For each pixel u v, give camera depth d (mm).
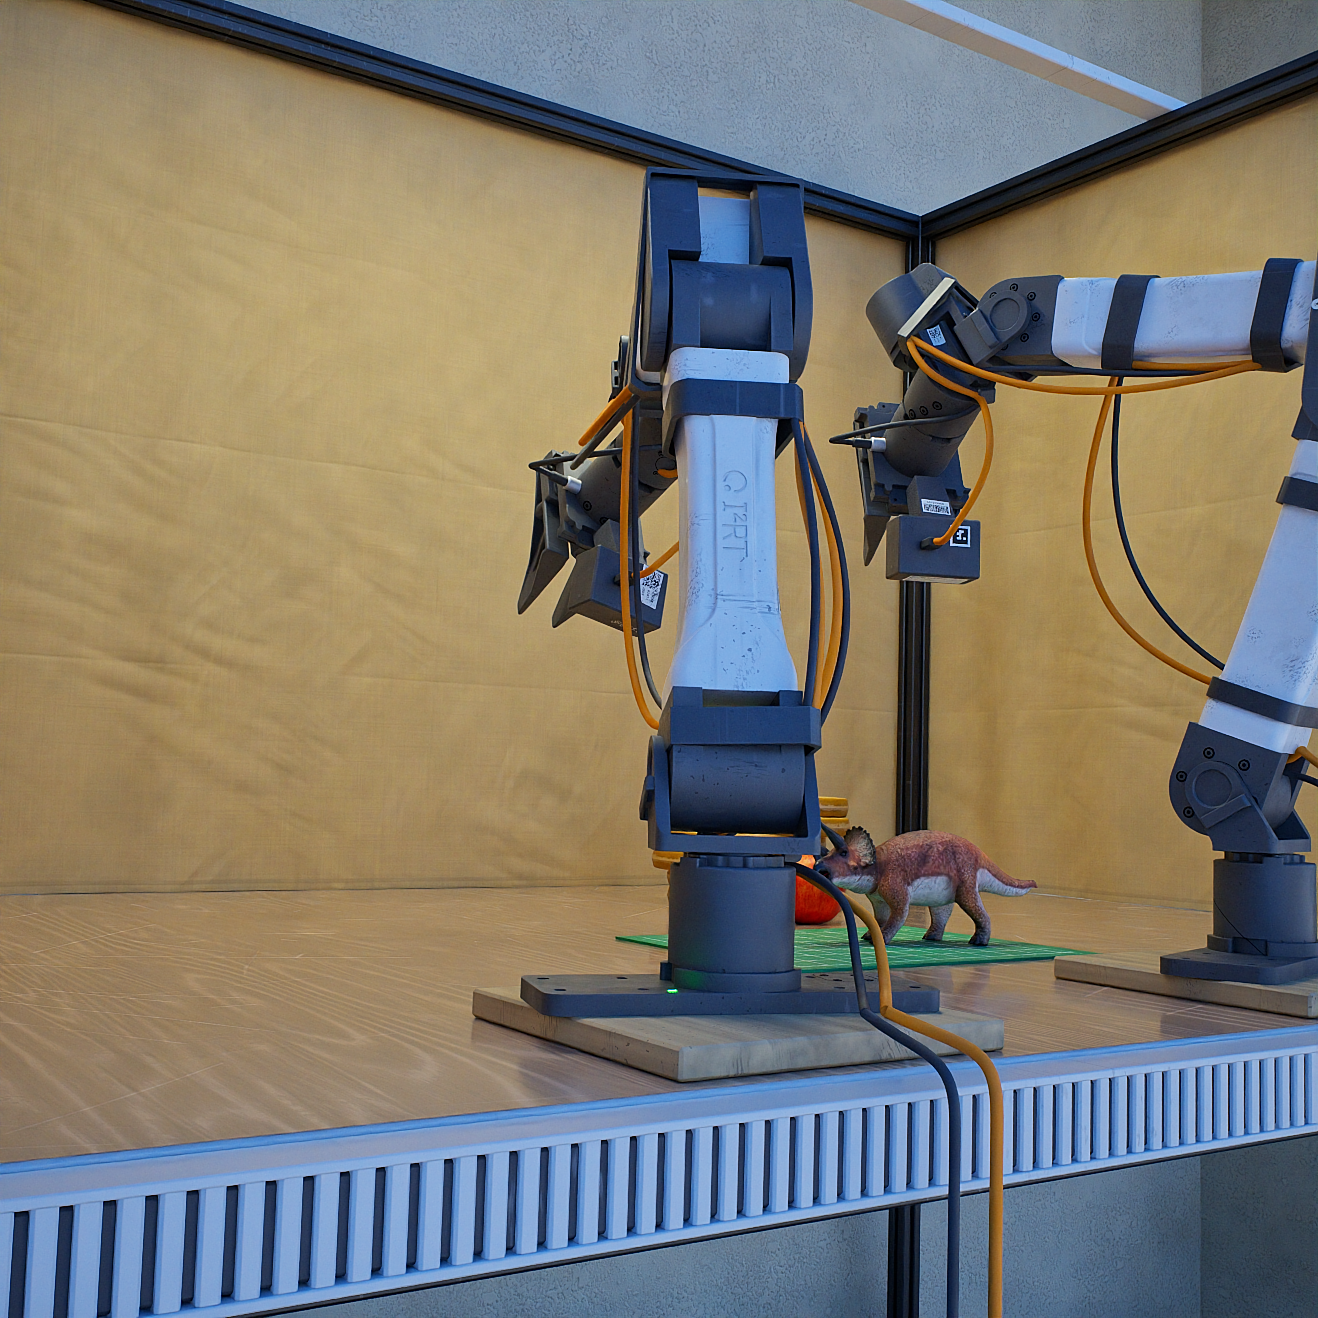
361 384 1631
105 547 1483
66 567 1458
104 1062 631
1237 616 1645
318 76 1628
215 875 1526
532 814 1724
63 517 1459
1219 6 2505
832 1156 610
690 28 1944
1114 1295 2261
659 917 1378
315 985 876
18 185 1453
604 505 1185
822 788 1958
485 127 1738
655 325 832
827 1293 1963
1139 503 1765
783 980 729
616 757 1788
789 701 765
